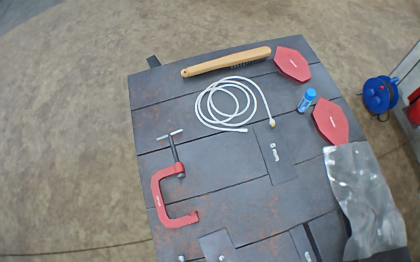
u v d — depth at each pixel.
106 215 1.284
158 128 0.580
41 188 1.386
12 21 2.683
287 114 0.568
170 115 0.594
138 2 2.255
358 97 1.505
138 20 2.088
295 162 0.511
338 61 1.671
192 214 0.459
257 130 0.550
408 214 1.076
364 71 1.611
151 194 0.506
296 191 0.481
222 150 0.540
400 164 1.238
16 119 1.700
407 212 1.083
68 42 2.085
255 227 0.455
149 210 0.490
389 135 1.343
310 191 0.477
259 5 2.052
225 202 0.486
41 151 1.523
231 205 0.482
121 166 1.423
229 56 0.622
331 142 0.508
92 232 1.238
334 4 2.046
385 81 1.259
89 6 2.378
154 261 1.149
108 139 1.518
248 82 0.621
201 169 0.524
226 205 0.483
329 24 1.887
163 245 0.453
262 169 0.511
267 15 1.970
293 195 0.477
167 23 2.014
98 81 1.768
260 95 0.599
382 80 1.286
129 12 2.179
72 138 1.548
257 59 0.656
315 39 1.796
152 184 0.505
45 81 1.862
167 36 1.926
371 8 2.028
